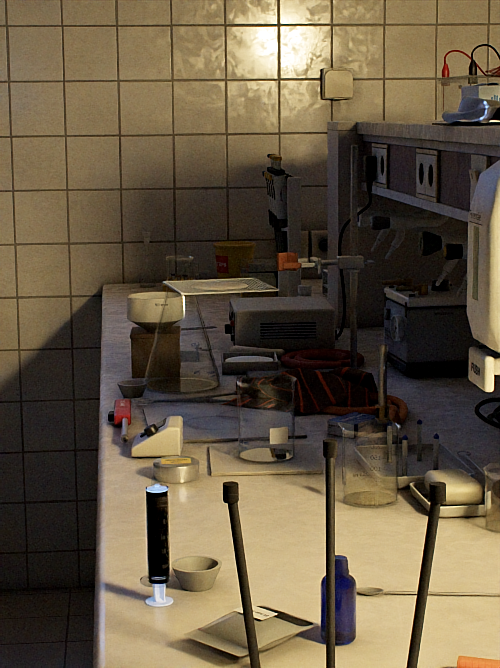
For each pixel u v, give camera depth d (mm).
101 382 2480
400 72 3865
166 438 1907
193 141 3836
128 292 3676
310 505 1684
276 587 1396
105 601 1361
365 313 3044
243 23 3798
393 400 2239
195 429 2069
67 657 3501
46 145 3796
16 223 3822
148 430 1912
